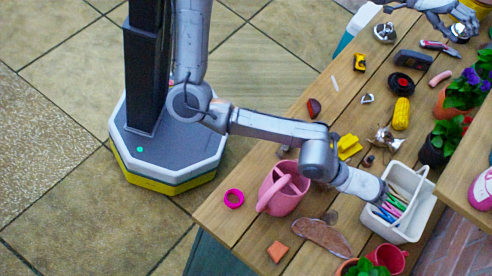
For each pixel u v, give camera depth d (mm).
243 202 1288
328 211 1327
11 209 2038
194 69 1077
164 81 1935
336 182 1104
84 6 2684
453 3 1284
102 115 2356
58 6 2646
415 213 1358
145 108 1878
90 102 2379
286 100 2638
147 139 2049
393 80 1606
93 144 2267
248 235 1243
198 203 2223
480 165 976
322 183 1316
